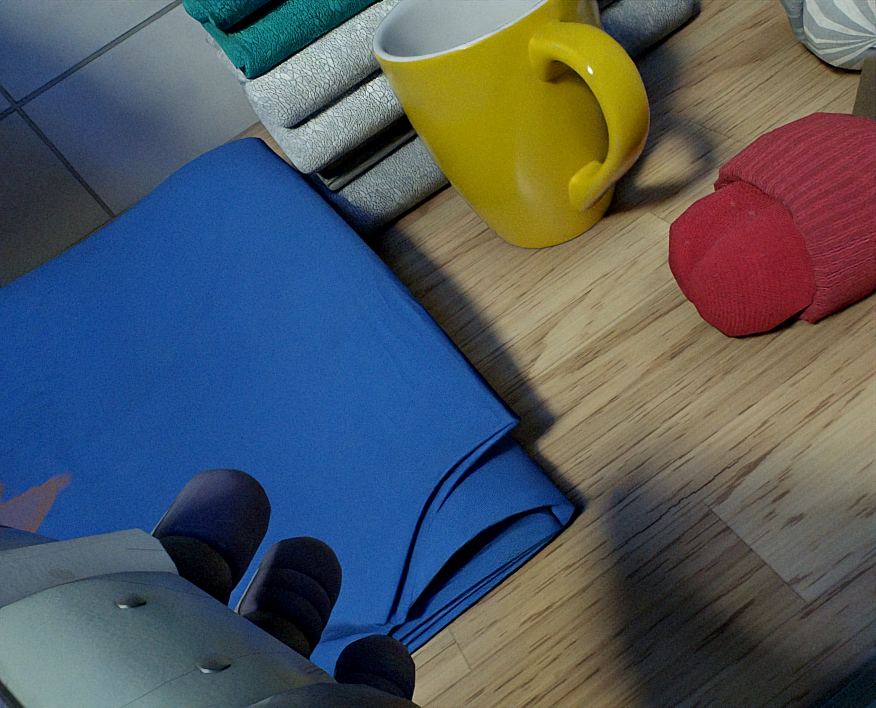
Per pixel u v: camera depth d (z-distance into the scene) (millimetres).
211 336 373
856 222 229
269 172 385
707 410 253
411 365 268
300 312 316
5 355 407
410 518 238
